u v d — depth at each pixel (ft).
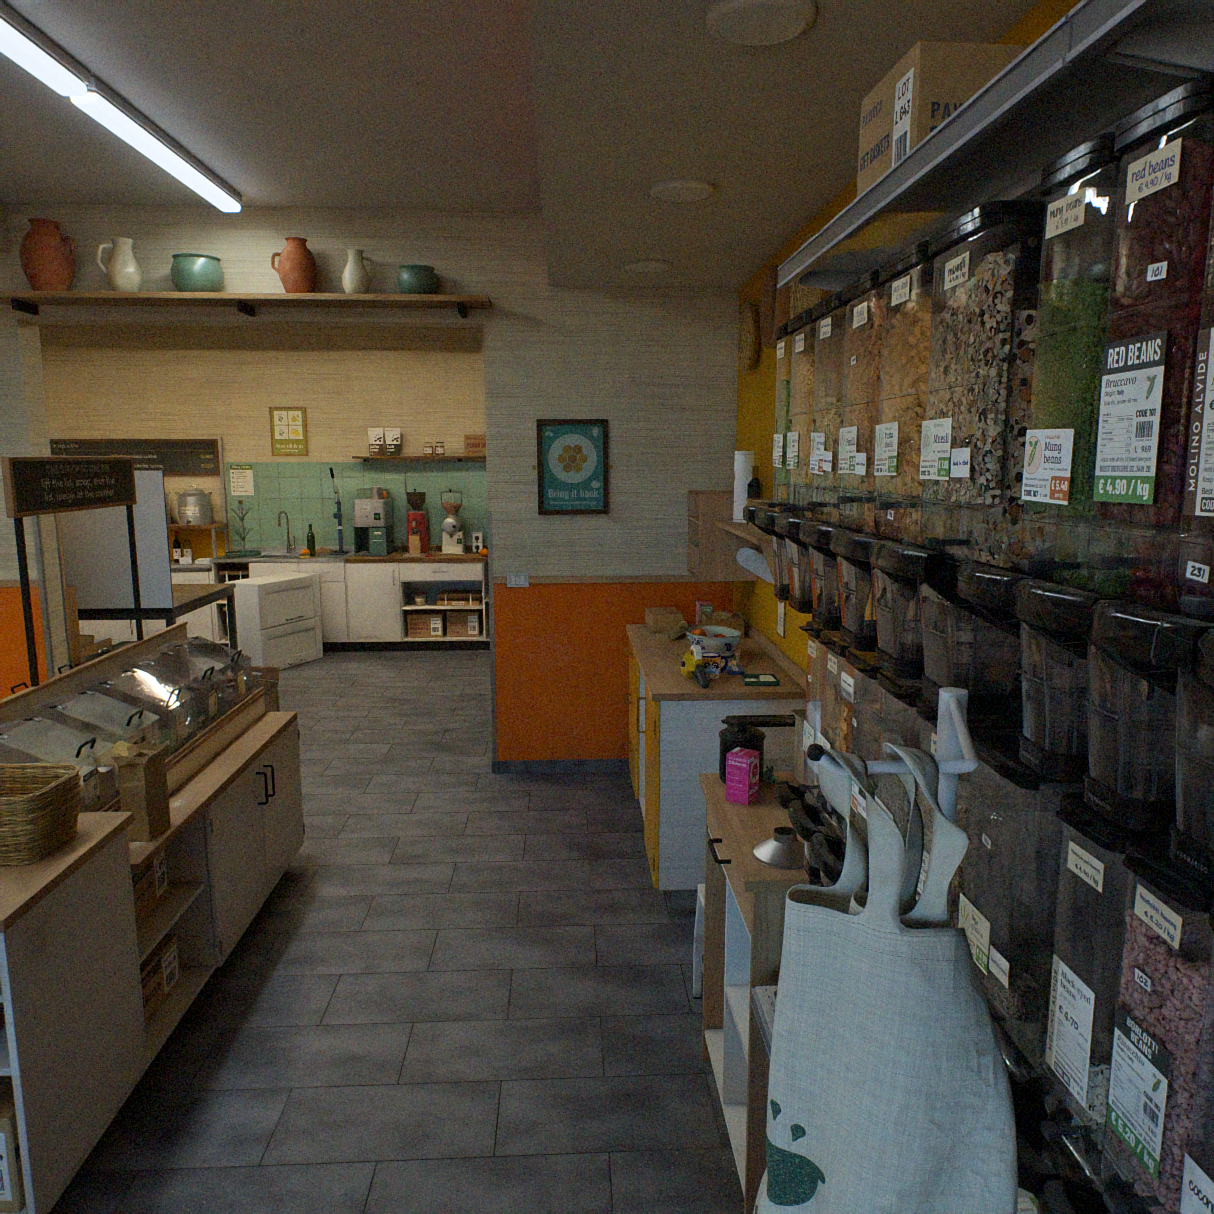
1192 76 2.454
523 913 12.210
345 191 14.898
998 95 2.797
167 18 9.007
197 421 28.895
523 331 16.347
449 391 29.157
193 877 10.127
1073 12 2.360
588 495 16.833
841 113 8.065
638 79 7.336
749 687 12.064
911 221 4.395
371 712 21.781
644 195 10.602
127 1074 8.269
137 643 11.538
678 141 8.782
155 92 10.841
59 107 11.307
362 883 13.068
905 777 2.356
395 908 12.345
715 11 6.093
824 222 11.080
